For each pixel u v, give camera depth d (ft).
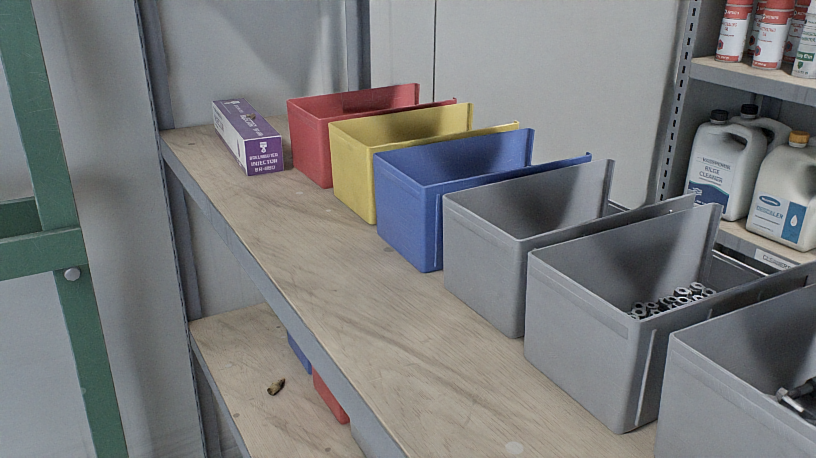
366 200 2.982
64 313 3.534
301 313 2.362
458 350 2.165
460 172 3.017
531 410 1.908
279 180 3.518
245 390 4.188
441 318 2.334
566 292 1.858
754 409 1.429
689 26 6.155
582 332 1.838
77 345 3.629
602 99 6.287
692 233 2.318
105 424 3.876
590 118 6.303
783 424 1.375
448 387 1.998
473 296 2.349
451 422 1.862
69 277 3.419
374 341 2.210
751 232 6.237
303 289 2.511
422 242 2.555
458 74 5.442
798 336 1.867
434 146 2.908
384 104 3.858
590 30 5.921
